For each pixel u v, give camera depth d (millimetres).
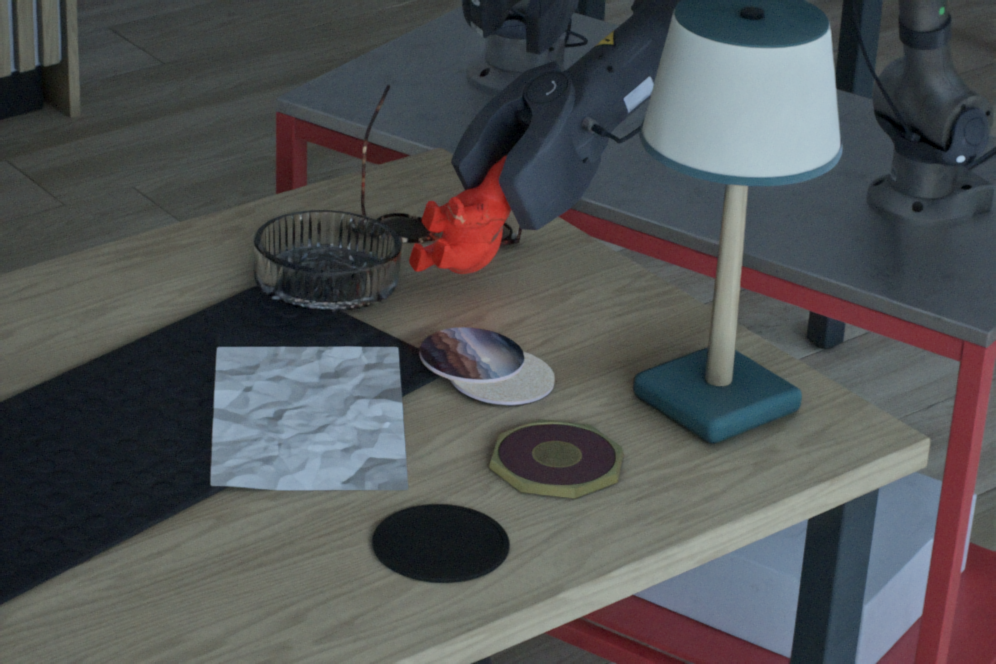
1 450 1913
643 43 2160
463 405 2010
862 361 3638
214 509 1863
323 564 1807
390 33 4644
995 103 4483
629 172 2509
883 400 3542
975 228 2433
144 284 2165
